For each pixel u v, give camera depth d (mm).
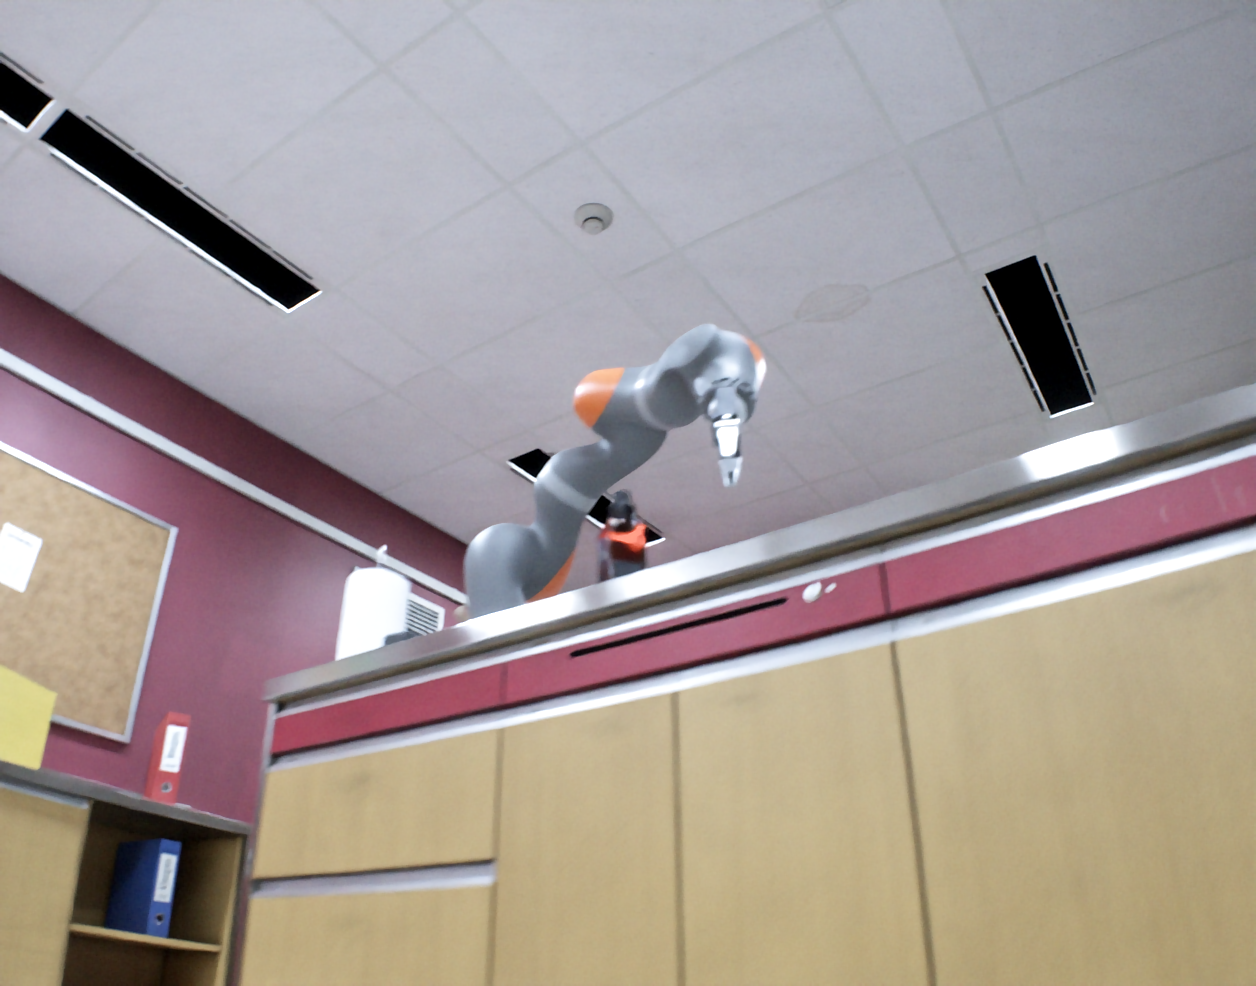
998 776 960
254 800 3626
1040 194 3018
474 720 1453
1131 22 2421
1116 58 2531
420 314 3571
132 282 3363
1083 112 2714
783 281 3421
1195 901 798
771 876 1059
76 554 3266
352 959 1367
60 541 3224
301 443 4343
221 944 2911
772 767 1117
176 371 3845
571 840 1237
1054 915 868
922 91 2682
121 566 3414
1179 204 3018
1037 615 1008
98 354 3579
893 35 2518
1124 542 983
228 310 3522
